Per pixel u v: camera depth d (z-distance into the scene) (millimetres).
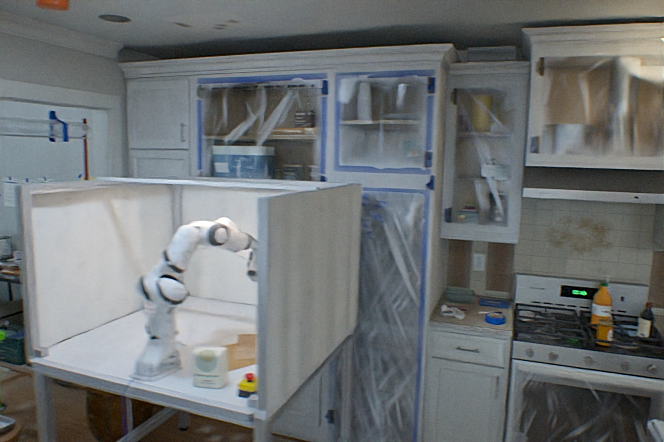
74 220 2335
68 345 2253
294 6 2262
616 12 2188
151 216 2851
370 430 2830
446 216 2908
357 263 2626
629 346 2489
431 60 2549
